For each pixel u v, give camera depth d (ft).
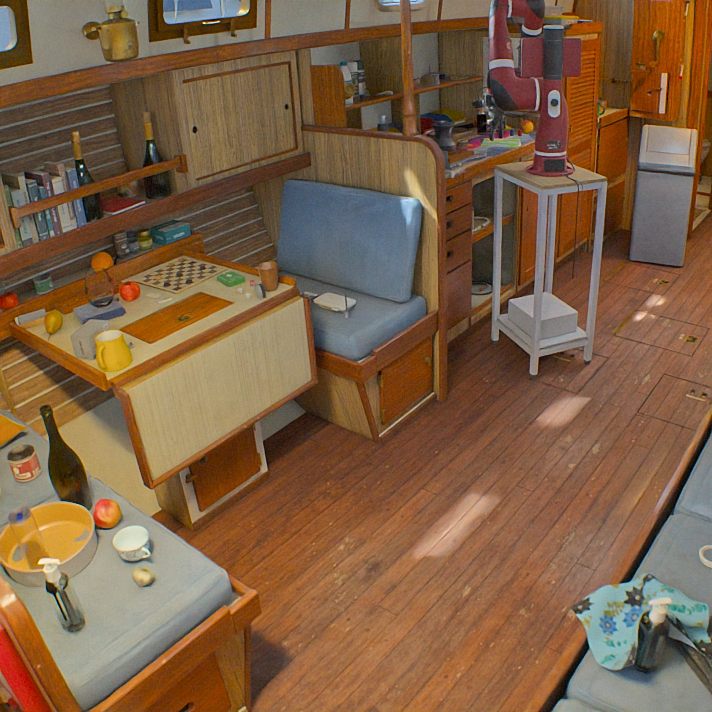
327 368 8.541
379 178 8.948
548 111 9.065
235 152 8.634
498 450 8.769
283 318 7.454
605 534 7.288
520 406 9.632
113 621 4.515
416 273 9.206
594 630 4.437
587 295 12.799
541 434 9.015
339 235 9.238
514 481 8.205
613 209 15.240
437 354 9.550
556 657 5.926
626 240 15.361
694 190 14.881
